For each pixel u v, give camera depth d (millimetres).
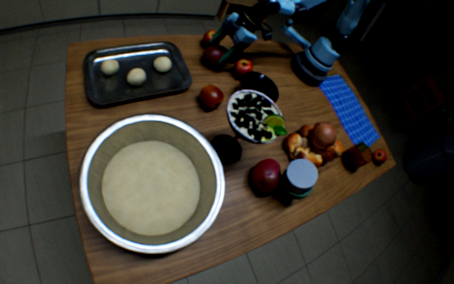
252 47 778
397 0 3080
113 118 479
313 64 735
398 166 2378
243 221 492
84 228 366
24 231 872
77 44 521
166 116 416
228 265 1221
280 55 823
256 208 516
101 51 513
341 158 703
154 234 373
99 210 326
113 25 1662
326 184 629
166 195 411
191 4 1828
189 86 595
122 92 513
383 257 1678
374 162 778
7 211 867
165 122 414
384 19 3609
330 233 1570
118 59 548
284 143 617
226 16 2285
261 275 1258
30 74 1212
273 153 602
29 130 1084
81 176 315
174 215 401
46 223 942
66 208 1021
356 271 1510
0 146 968
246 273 1234
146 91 513
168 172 434
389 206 1990
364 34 578
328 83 871
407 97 2440
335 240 1560
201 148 427
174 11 1840
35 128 1105
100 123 463
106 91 498
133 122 389
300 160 468
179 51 607
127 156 415
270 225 511
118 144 402
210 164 419
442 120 2178
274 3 457
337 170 671
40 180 1014
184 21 1991
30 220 909
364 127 846
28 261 821
